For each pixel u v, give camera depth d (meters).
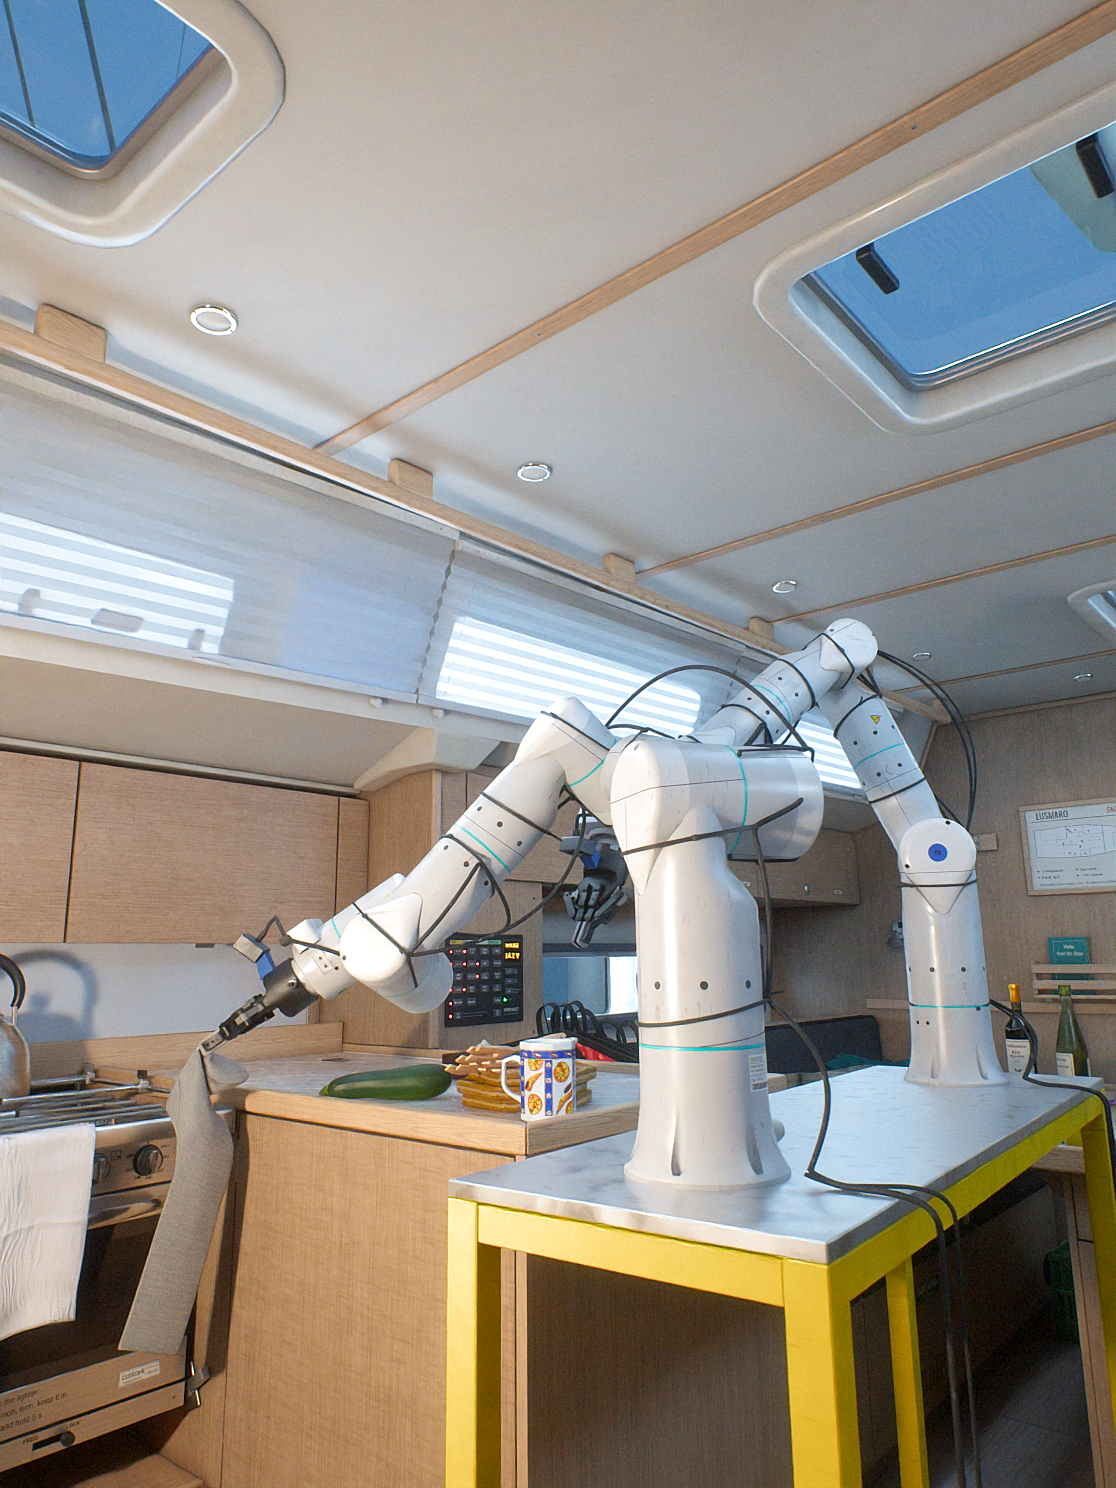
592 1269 1.206
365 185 1.134
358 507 1.879
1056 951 3.375
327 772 2.279
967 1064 1.555
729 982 0.943
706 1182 0.888
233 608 1.753
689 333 1.412
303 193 1.145
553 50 0.969
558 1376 1.137
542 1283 1.140
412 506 1.764
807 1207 0.823
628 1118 1.295
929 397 1.642
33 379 1.445
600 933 3.304
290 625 1.836
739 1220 0.786
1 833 1.762
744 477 1.841
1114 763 3.372
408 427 1.652
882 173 1.127
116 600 1.613
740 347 1.447
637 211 1.180
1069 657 3.001
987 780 3.638
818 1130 1.180
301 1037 2.248
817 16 0.937
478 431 1.668
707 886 0.958
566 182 1.134
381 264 1.264
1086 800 3.402
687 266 1.275
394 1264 1.263
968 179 1.122
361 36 0.951
